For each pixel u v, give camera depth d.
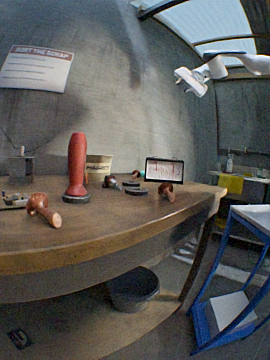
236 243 1.421
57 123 0.556
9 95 0.380
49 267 0.109
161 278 1.010
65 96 0.553
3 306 0.288
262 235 0.269
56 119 0.550
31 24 0.292
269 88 1.099
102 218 0.199
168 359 0.237
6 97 0.373
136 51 0.762
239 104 1.565
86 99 0.623
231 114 1.697
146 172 0.567
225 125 1.799
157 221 0.210
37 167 0.526
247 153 1.576
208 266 1.097
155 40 0.864
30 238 0.116
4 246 0.087
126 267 0.198
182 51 1.151
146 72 0.846
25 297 0.093
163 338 0.408
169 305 0.571
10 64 0.327
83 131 0.644
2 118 0.385
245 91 1.437
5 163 0.427
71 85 0.558
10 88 0.373
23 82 0.403
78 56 0.536
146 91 0.868
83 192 0.259
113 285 0.654
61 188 0.351
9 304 0.329
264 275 0.689
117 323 0.443
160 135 1.003
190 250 1.429
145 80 0.850
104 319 0.462
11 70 0.343
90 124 0.661
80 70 0.566
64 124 0.578
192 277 0.563
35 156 0.514
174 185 0.523
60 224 0.155
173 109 1.082
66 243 0.125
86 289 0.674
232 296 0.460
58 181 0.440
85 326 0.391
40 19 0.307
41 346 0.172
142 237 0.192
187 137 1.265
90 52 0.570
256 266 0.488
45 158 0.545
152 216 0.220
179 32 0.970
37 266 0.100
